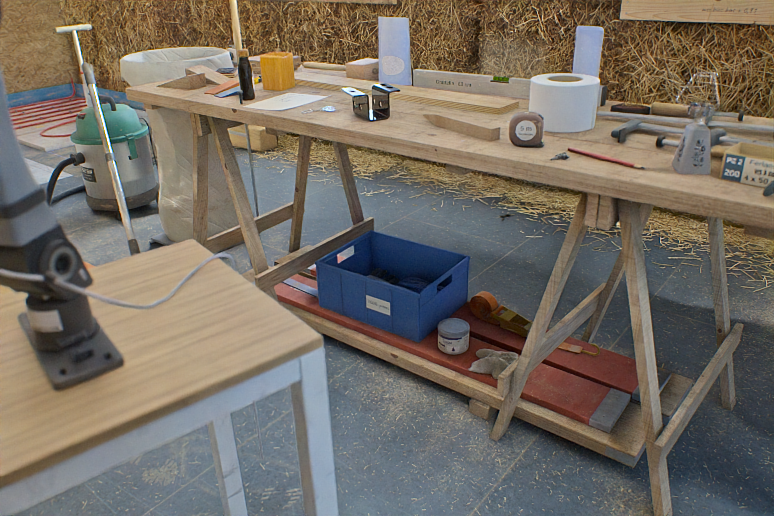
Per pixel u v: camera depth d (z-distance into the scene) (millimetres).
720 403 1770
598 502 1472
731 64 2497
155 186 3223
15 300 856
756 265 2494
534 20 2997
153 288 875
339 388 1884
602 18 2774
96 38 5443
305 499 867
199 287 873
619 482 1524
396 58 1980
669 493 1417
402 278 2247
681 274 2455
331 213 3134
